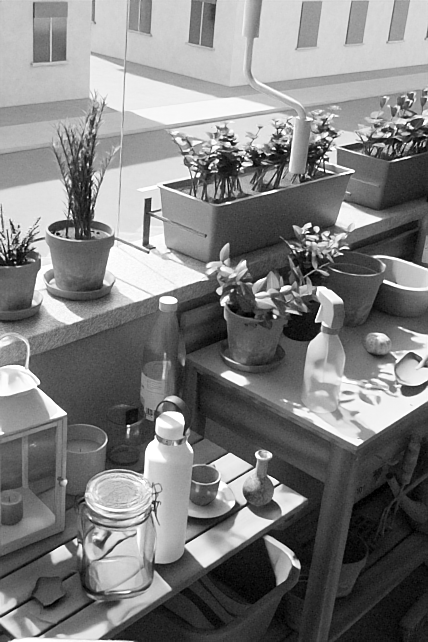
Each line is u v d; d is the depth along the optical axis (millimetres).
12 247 1521
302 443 1675
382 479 2462
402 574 2185
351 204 2358
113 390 1729
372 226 2238
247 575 1730
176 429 1300
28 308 1574
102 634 1251
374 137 2303
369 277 1936
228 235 1863
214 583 1757
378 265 2028
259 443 1755
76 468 1502
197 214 1829
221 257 1675
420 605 2336
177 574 1377
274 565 1682
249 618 1504
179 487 1335
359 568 2043
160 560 1390
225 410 1796
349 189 2357
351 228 1804
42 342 1519
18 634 1236
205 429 2021
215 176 1900
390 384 1772
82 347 1620
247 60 1448
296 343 1904
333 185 2090
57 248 1607
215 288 1835
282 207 1969
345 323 2003
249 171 2094
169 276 1791
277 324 1727
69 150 1579
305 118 1444
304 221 2066
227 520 1509
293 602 1930
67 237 1638
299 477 2460
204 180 1796
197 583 1691
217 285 1836
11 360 1480
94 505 1251
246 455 2201
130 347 1722
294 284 1687
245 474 1636
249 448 2199
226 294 1715
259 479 1532
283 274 2036
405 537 2329
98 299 1658
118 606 1303
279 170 2005
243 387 1710
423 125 2418
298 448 1685
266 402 1678
